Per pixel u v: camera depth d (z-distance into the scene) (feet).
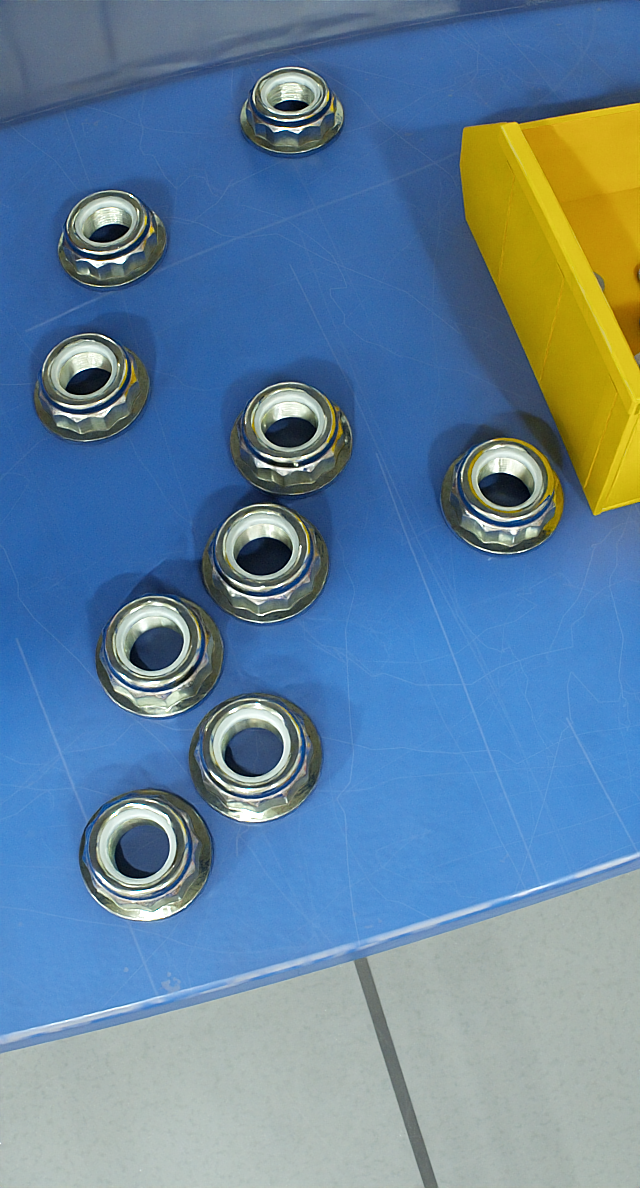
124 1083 1.903
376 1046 1.916
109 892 1.250
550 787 1.322
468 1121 1.870
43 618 1.400
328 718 1.353
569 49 1.680
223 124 1.637
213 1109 1.887
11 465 1.466
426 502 1.436
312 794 1.326
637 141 1.536
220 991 1.276
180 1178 1.848
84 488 1.453
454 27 1.697
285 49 1.686
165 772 1.337
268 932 1.277
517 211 1.361
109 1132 1.875
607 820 1.307
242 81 1.665
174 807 1.279
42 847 1.312
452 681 1.364
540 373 1.460
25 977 1.264
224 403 1.486
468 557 1.412
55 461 1.466
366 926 1.277
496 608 1.391
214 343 1.515
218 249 1.563
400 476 1.448
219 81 1.666
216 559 1.357
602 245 1.544
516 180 1.329
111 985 1.261
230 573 1.349
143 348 1.516
